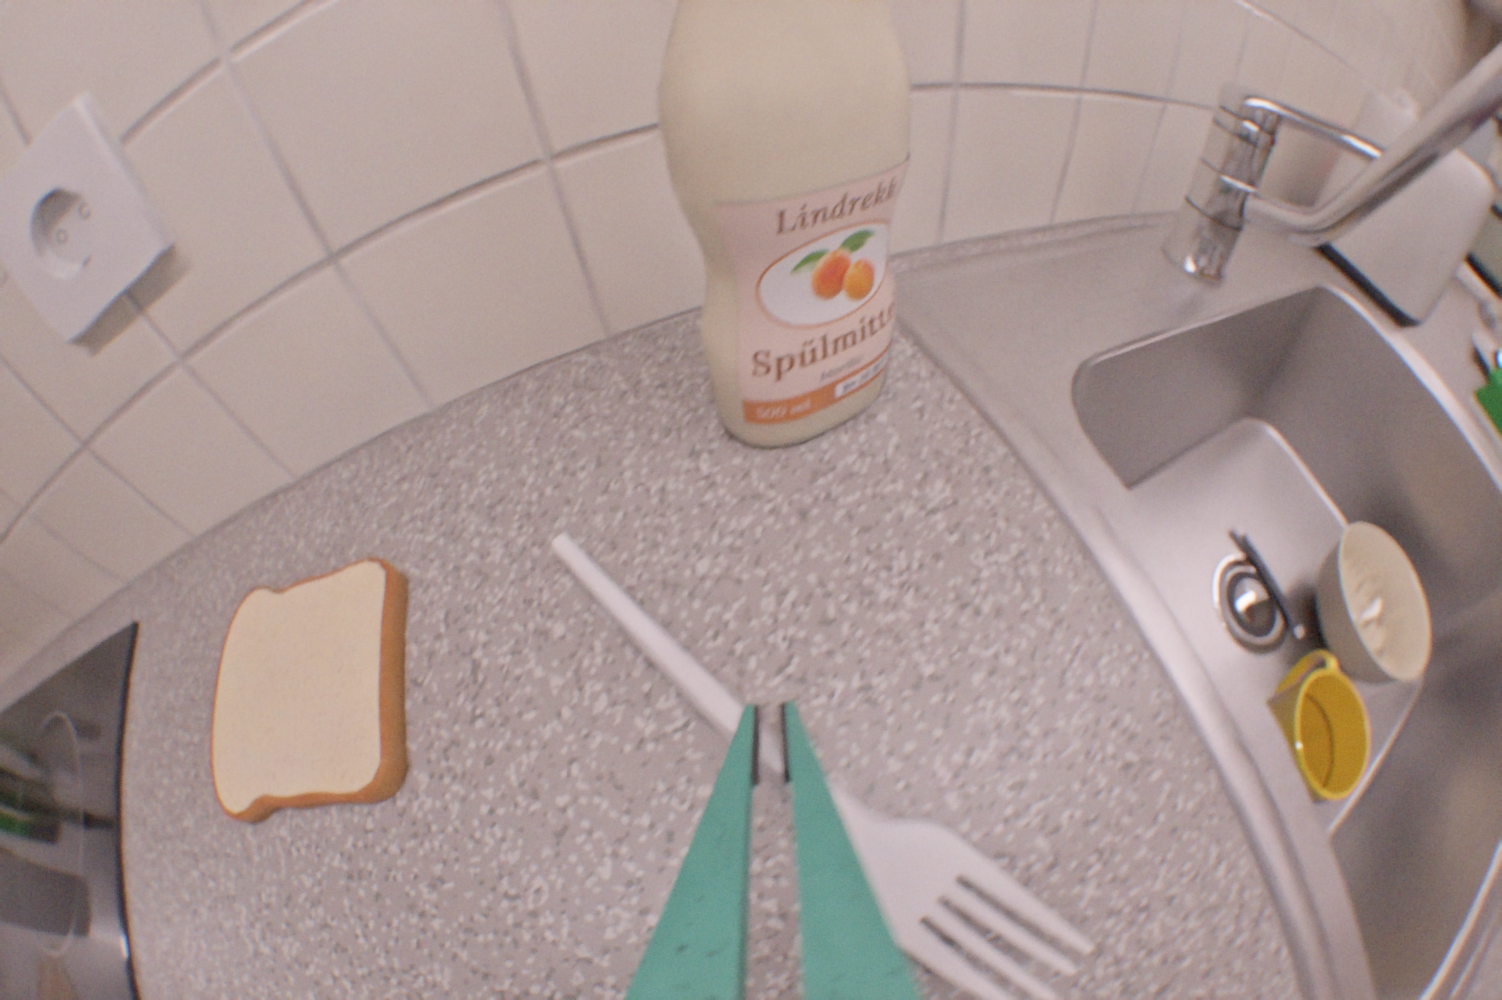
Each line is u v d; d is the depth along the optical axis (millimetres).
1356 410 278
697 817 145
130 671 187
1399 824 132
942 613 171
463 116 153
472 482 226
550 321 243
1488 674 125
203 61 83
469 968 120
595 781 154
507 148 171
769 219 130
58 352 114
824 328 170
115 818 134
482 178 176
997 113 218
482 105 153
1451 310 249
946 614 171
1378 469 266
